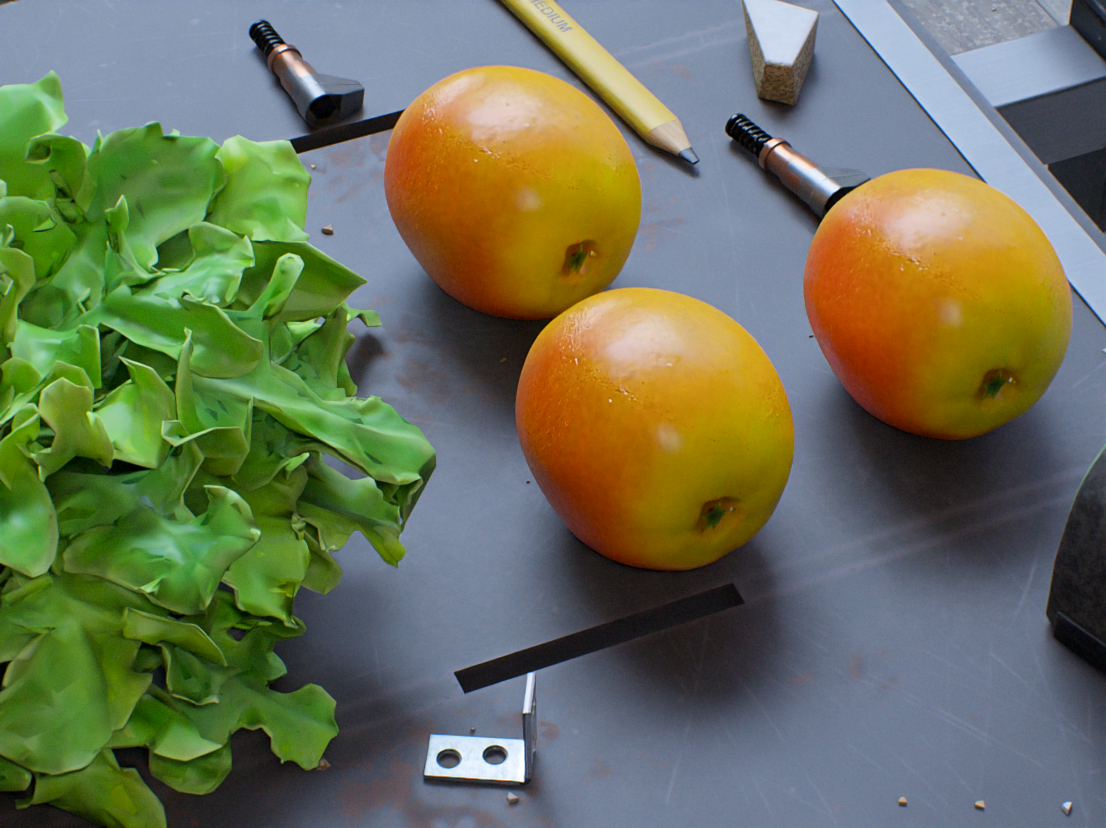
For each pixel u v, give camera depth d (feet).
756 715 2.637
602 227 2.896
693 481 2.599
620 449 2.603
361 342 3.016
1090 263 3.087
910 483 2.854
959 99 3.300
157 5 3.463
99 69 3.371
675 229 3.145
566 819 2.552
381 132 3.277
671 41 3.397
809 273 2.859
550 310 2.948
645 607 2.736
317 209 3.178
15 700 2.393
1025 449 2.887
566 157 2.873
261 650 2.674
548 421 2.659
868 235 2.780
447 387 2.964
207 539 2.425
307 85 3.273
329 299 2.660
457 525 2.819
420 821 2.552
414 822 2.551
